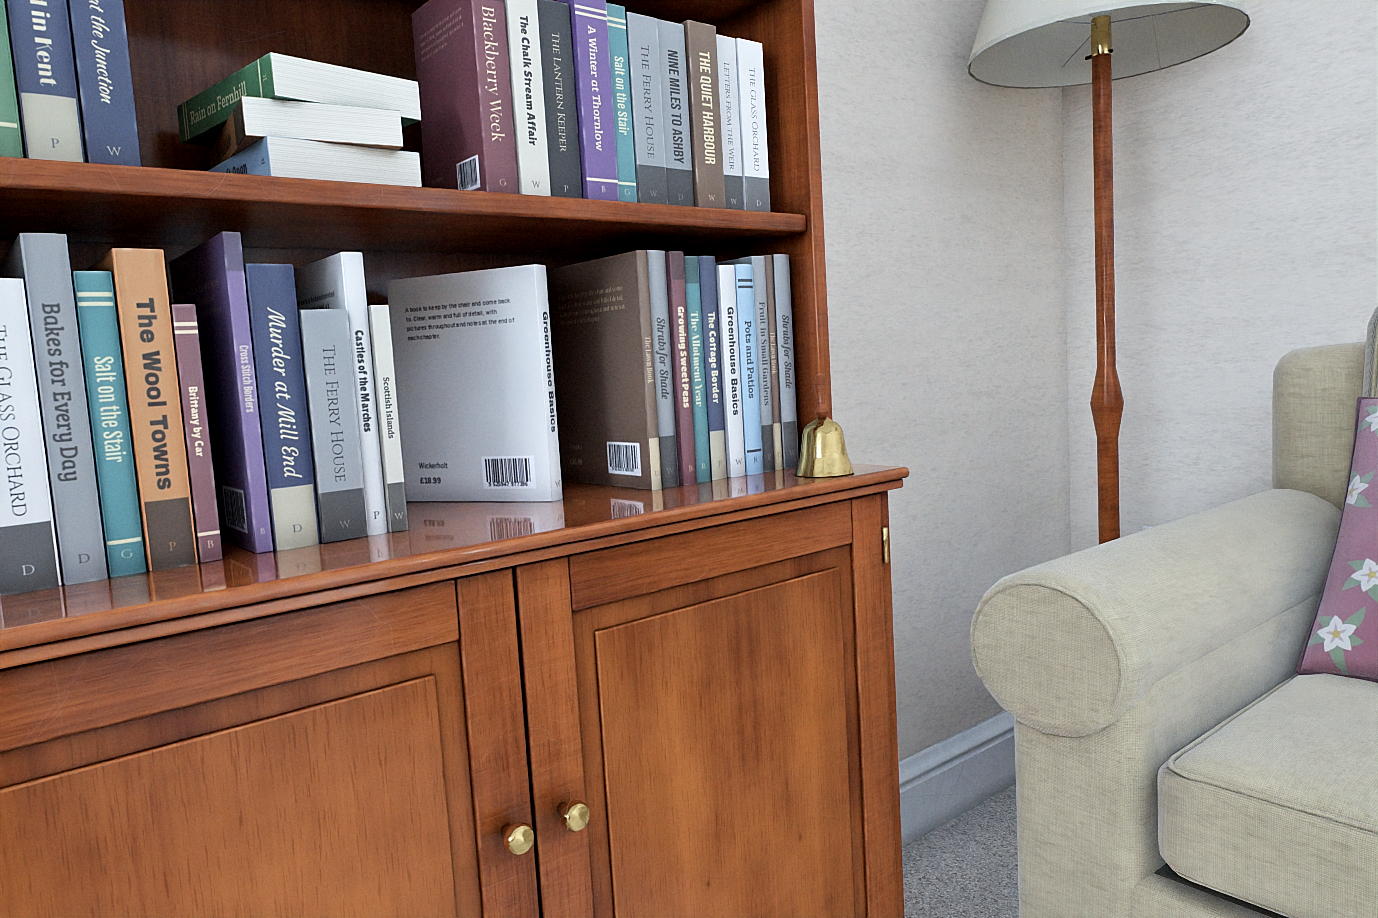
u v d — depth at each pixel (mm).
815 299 1094
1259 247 1689
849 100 1542
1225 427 1765
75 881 590
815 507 994
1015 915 1459
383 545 756
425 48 929
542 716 796
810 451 1023
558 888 812
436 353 980
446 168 922
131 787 607
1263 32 1648
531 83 885
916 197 1659
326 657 681
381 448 814
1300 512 1368
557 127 909
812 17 1072
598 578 826
